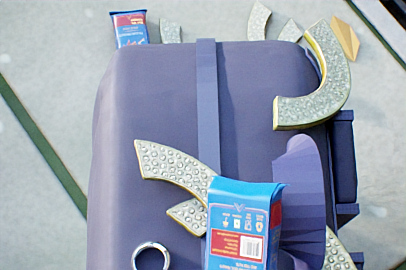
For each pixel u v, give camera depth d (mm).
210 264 501
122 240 556
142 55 620
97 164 592
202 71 599
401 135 996
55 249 959
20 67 1030
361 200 971
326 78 602
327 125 605
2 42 1041
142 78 600
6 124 1008
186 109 585
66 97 1017
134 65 610
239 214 490
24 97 1018
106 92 603
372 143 993
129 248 554
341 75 610
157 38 1040
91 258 579
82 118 1008
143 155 557
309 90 596
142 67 607
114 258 553
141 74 602
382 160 986
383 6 1050
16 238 963
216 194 495
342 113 596
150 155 557
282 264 549
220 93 591
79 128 1004
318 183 513
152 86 595
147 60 614
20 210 974
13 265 953
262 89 591
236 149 574
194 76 600
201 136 575
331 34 632
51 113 1010
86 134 1001
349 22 1044
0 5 1058
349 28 1039
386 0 1069
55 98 1017
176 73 602
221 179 504
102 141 588
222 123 581
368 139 995
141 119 583
